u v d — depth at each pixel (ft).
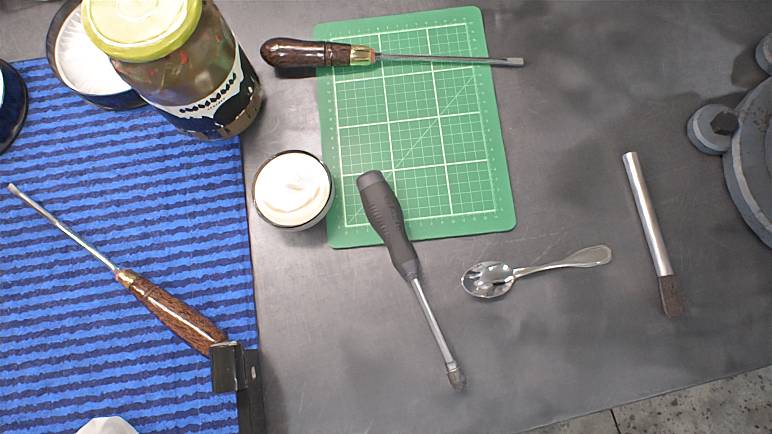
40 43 1.711
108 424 1.316
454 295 1.434
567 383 1.361
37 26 1.729
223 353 1.205
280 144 1.576
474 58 1.579
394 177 1.518
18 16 1.743
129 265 1.485
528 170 1.516
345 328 1.425
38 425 1.385
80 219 1.528
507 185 1.495
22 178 1.571
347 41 1.642
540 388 1.361
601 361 1.371
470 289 1.395
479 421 1.347
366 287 1.451
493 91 1.573
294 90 1.621
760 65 1.552
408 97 1.582
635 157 1.467
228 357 1.205
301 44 1.546
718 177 1.483
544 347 1.387
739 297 1.396
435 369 1.386
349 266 1.469
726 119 1.441
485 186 1.497
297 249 1.489
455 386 1.336
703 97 1.549
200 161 1.557
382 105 1.579
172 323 1.351
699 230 1.447
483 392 1.365
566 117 1.553
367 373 1.392
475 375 1.377
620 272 1.428
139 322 1.441
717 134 1.462
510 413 1.349
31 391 1.407
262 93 1.624
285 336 1.427
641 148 1.517
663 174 1.494
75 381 1.409
